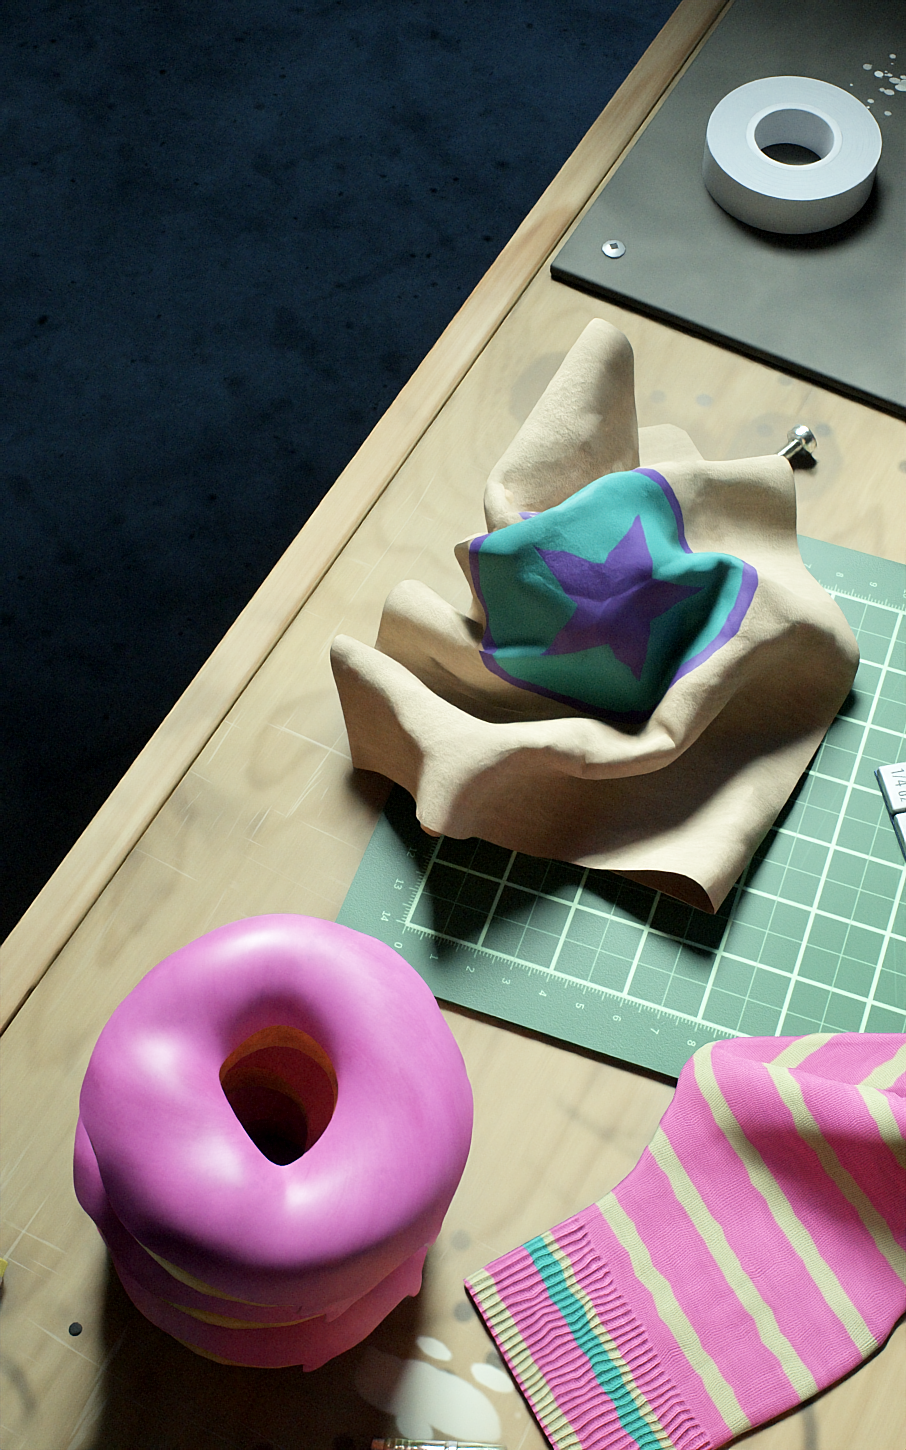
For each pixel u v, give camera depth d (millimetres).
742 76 840
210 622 1760
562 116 2088
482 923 641
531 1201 597
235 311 1949
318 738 681
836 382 755
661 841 649
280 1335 544
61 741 1698
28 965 637
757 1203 593
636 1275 582
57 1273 586
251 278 1972
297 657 698
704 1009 625
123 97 2106
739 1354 570
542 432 660
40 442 1866
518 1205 596
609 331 661
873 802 663
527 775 645
